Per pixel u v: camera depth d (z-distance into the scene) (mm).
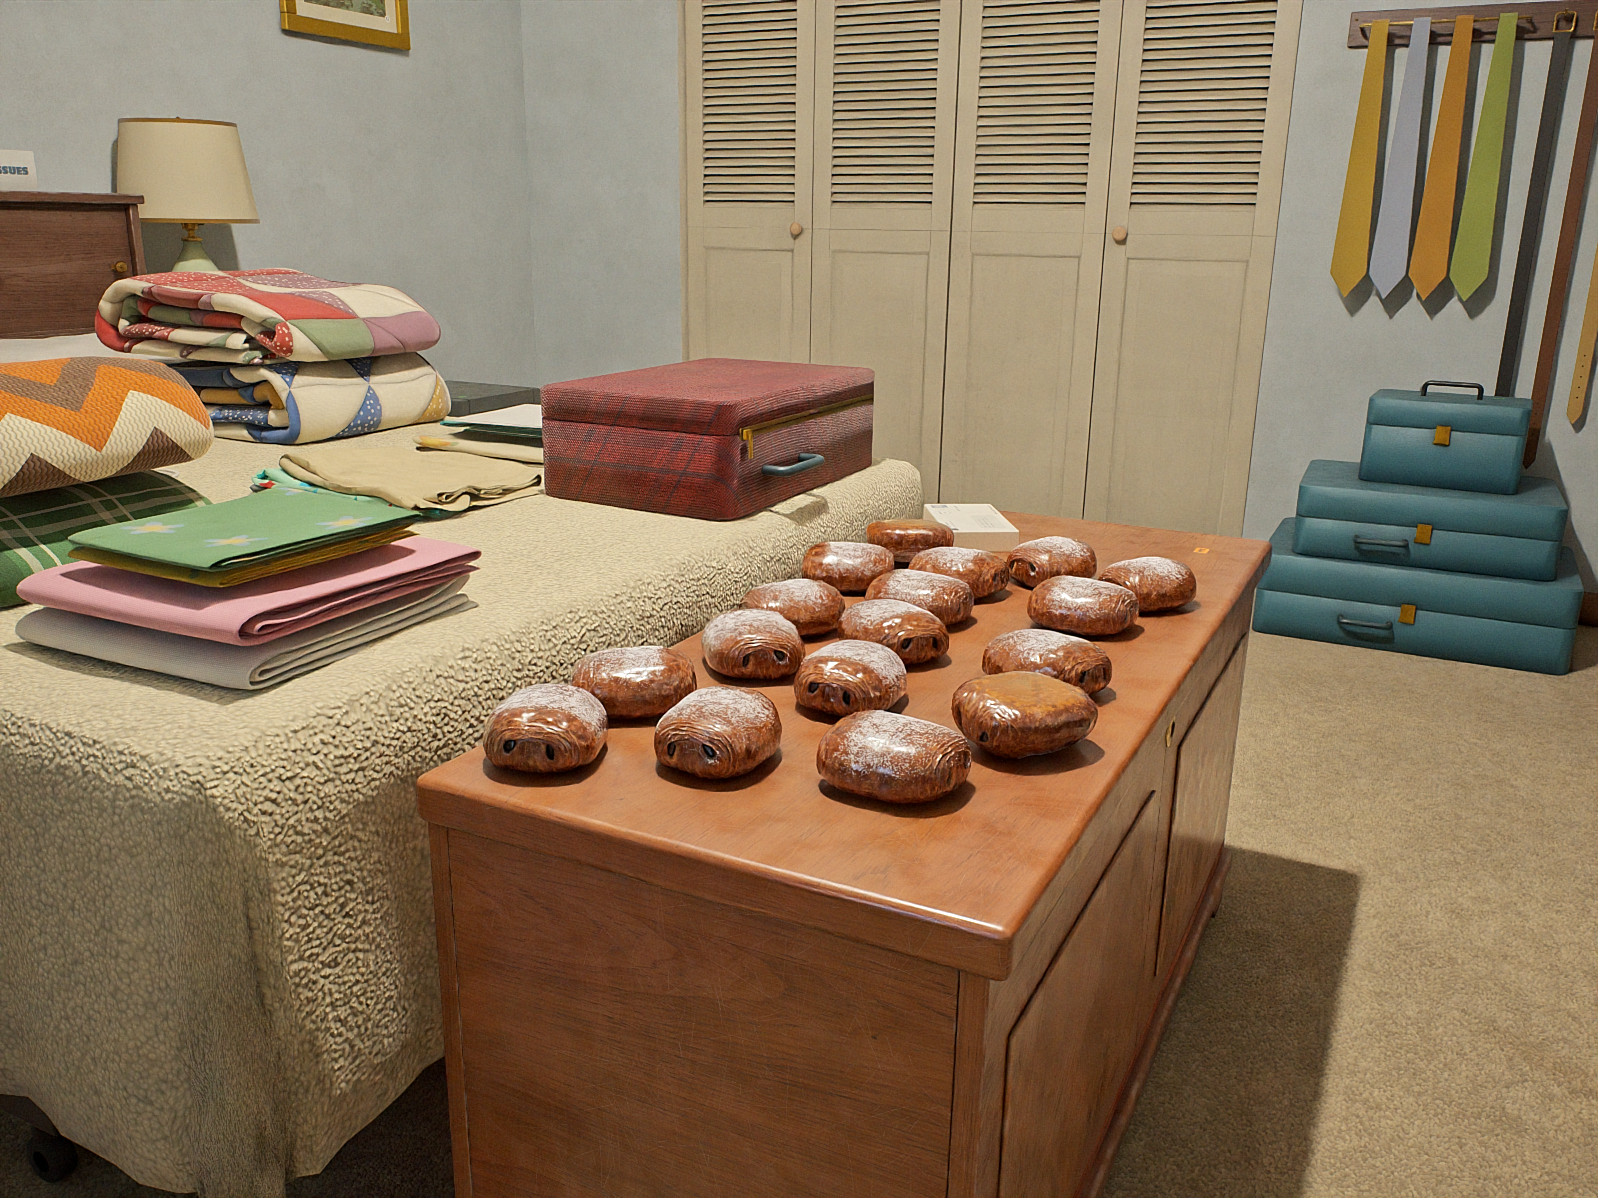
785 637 1171
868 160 3845
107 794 934
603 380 1764
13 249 2630
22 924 1025
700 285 4201
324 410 2103
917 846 869
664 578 1413
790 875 831
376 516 1181
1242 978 1692
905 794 913
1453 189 3070
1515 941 1789
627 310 4312
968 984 801
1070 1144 1091
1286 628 3104
